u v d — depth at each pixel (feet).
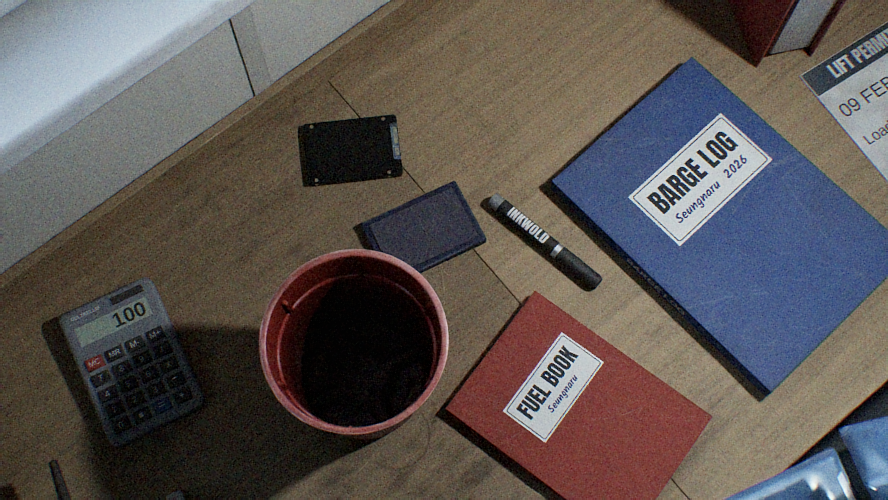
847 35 4.307
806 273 3.931
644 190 4.039
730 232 3.984
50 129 2.813
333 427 3.334
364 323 3.963
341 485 3.794
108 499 3.792
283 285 3.477
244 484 3.801
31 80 2.816
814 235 3.975
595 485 3.736
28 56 2.838
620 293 3.994
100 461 3.833
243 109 4.067
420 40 4.329
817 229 3.982
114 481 3.811
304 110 4.242
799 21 4.047
